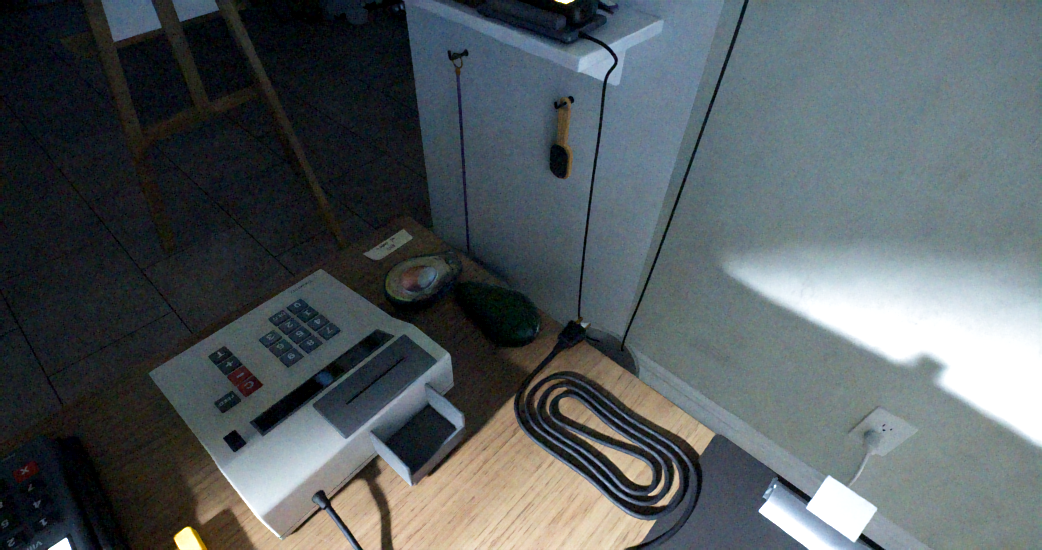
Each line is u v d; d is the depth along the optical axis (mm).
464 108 1284
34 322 1468
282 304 552
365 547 413
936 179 678
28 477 404
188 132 2202
